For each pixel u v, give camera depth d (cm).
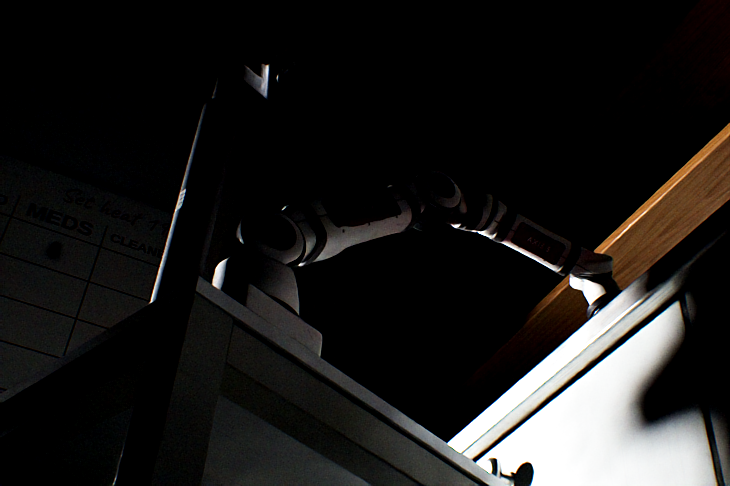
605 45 239.2
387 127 286.4
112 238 215.6
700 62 169.4
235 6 284.1
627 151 186.3
